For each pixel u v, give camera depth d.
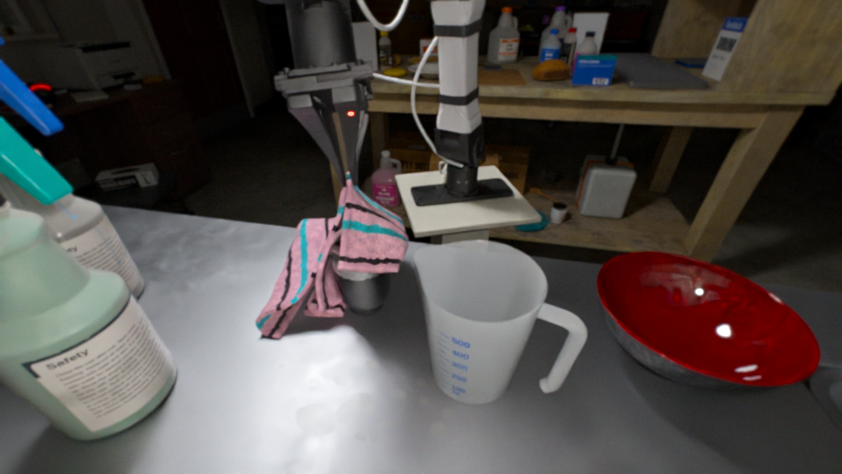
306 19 0.300
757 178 1.344
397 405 0.328
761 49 1.122
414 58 1.786
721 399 0.325
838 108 2.877
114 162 2.443
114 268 0.416
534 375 0.349
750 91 1.184
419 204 0.698
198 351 0.383
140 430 0.315
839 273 1.779
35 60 2.135
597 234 1.717
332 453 0.295
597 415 0.315
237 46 3.898
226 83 3.812
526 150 2.083
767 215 2.222
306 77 0.286
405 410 0.324
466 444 0.298
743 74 1.164
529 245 2.030
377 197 1.954
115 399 0.295
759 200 2.374
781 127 1.241
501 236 1.746
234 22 3.816
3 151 0.200
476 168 0.687
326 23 0.301
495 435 0.303
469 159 0.642
